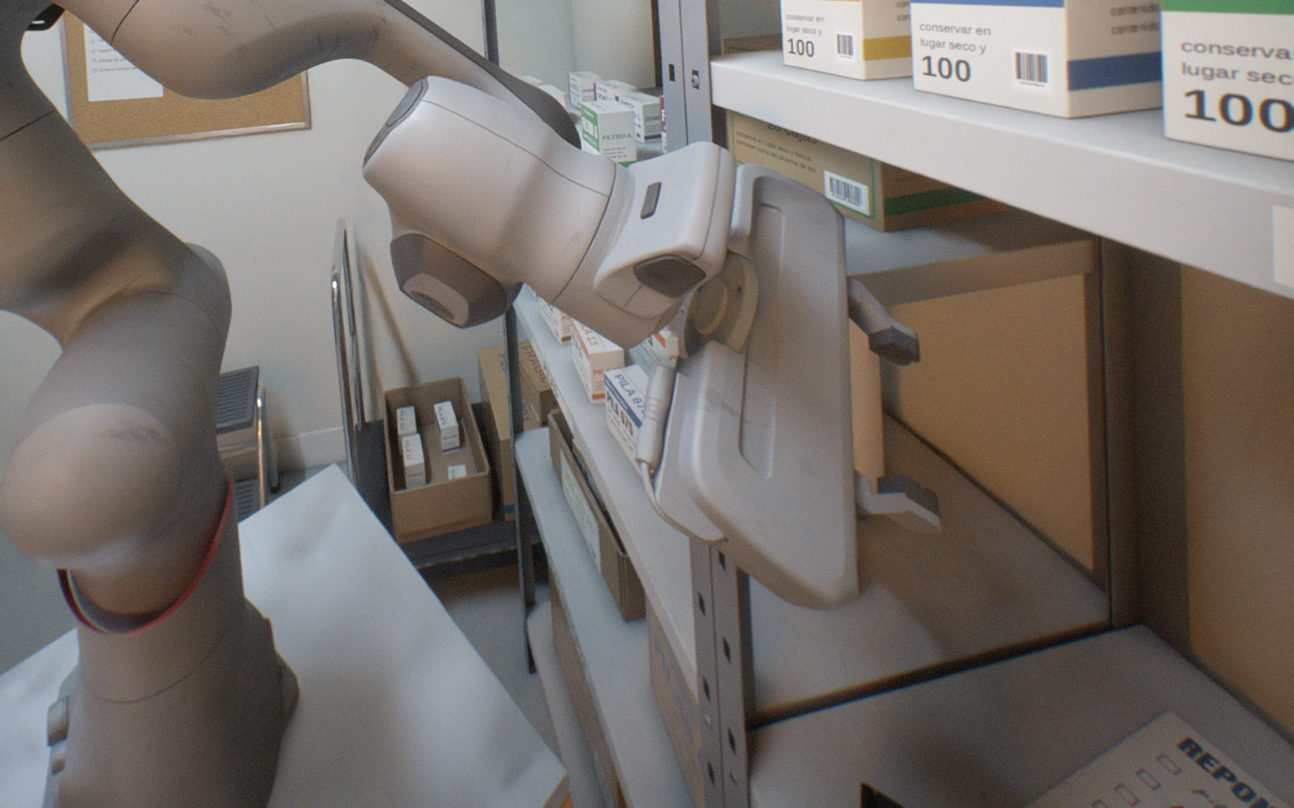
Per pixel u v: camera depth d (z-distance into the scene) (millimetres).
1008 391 639
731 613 440
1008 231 538
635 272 270
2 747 468
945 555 592
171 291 433
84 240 387
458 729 460
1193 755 435
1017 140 222
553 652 1185
